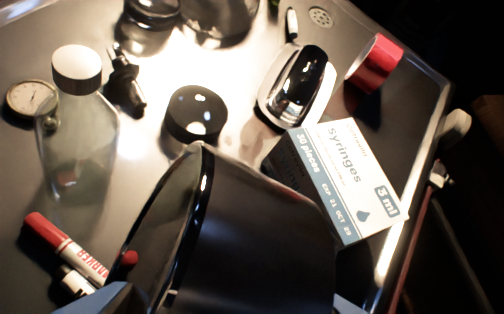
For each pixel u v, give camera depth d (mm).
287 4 726
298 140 449
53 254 372
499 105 811
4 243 361
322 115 612
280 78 601
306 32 707
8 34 470
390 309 508
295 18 673
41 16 501
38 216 367
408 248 573
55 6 517
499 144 781
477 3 1881
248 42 631
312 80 576
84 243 387
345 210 425
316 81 580
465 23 1966
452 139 686
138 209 425
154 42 553
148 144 469
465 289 1194
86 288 352
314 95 619
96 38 517
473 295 873
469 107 844
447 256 1233
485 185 851
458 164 906
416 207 576
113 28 537
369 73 615
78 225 393
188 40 581
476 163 866
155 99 506
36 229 360
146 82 514
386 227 435
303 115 583
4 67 447
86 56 260
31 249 367
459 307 1151
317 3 767
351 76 634
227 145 514
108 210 412
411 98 727
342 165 456
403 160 632
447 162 931
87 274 360
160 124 490
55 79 256
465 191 895
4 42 462
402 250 525
